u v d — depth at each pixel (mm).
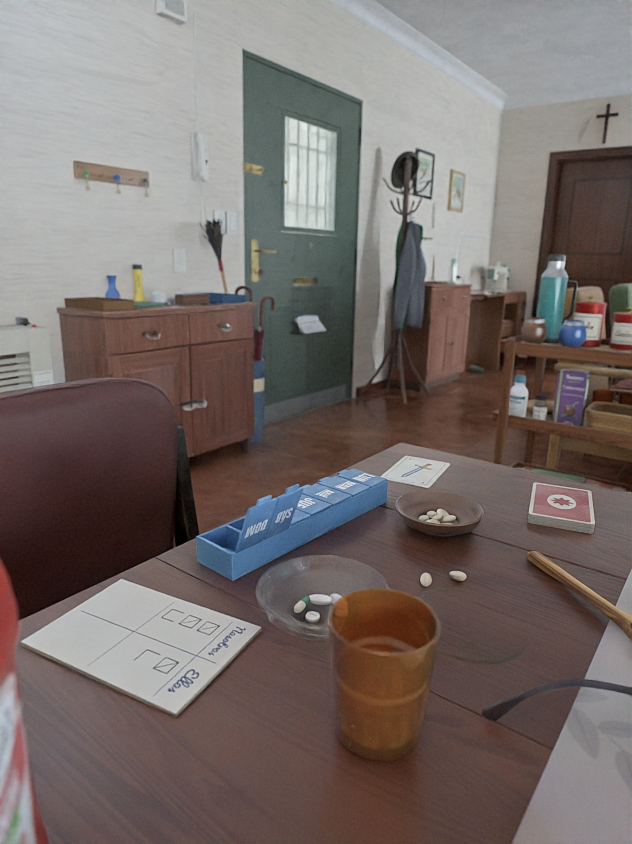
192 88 2768
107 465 758
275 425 3643
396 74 4145
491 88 5308
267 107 3192
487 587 457
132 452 786
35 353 2216
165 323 2485
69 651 367
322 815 264
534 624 410
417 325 4272
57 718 316
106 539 795
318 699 335
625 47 4246
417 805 270
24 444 658
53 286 2394
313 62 3419
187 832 254
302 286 3719
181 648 373
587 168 5546
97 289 2558
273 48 3142
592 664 366
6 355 2167
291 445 3254
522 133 5694
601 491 659
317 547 516
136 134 2574
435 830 258
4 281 2232
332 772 287
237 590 446
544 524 568
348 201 3956
